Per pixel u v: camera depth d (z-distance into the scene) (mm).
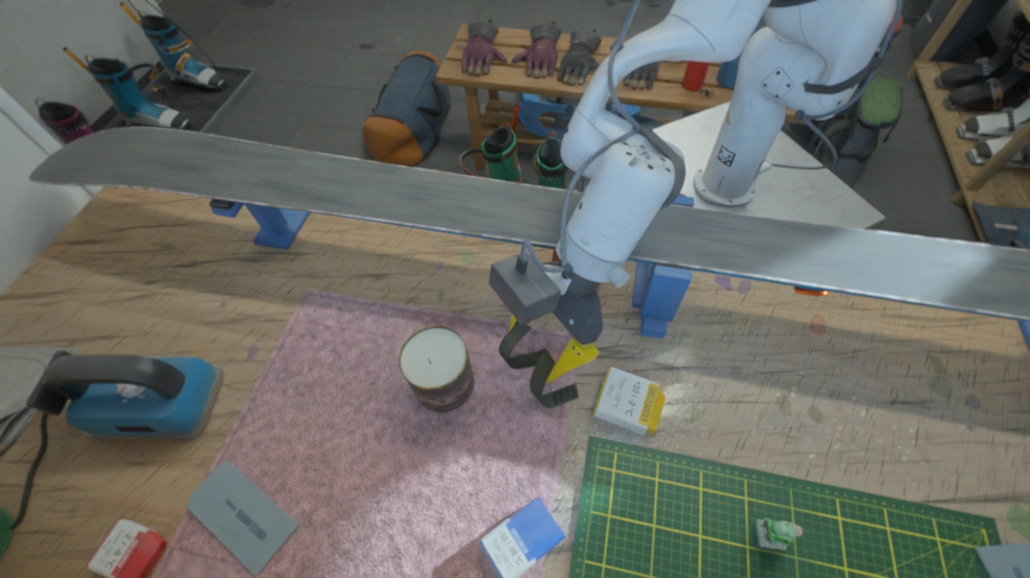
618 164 462
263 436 612
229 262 770
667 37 482
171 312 722
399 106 2030
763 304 703
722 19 467
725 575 518
